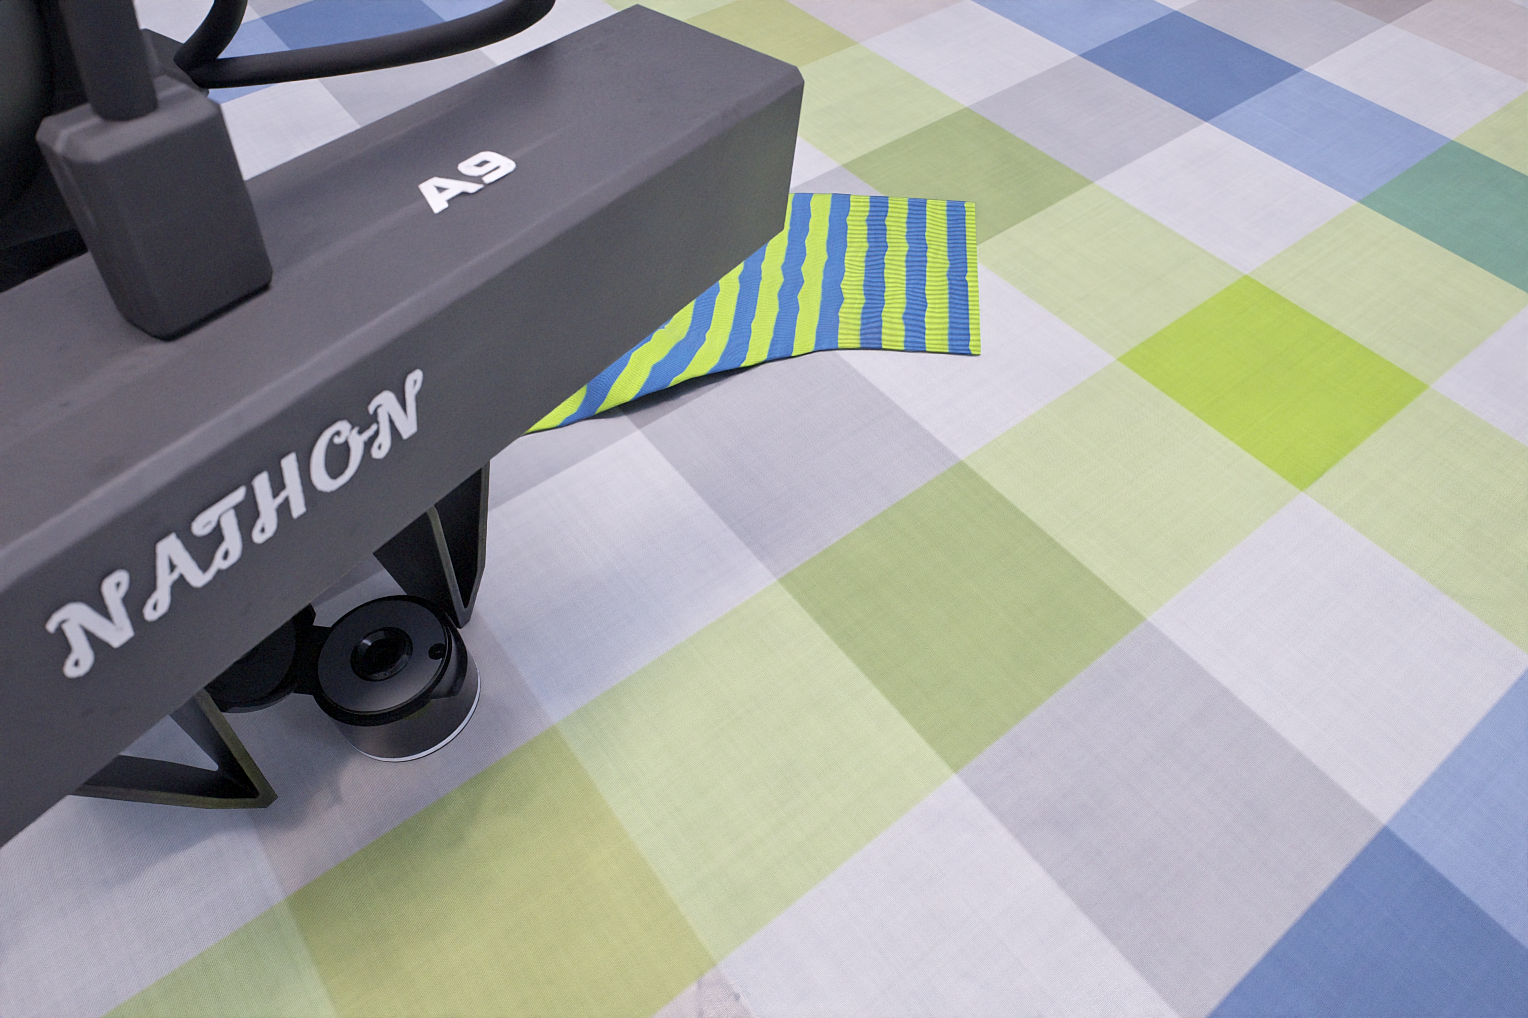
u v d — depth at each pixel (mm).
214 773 199
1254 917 195
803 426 279
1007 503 261
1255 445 271
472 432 104
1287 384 286
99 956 194
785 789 214
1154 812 209
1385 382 286
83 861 206
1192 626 236
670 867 204
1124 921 195
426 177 101
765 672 231
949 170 355
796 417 281
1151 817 208
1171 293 311
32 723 73
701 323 303
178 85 74
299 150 372
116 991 190
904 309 305
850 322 302
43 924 198
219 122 75
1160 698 225
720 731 222
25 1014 188
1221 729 220
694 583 247
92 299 84
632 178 107
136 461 72
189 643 83
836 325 302
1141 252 324
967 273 315
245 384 79
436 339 91
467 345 96
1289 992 186
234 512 80
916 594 244
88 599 72
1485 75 391
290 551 88
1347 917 194
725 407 284
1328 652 231
